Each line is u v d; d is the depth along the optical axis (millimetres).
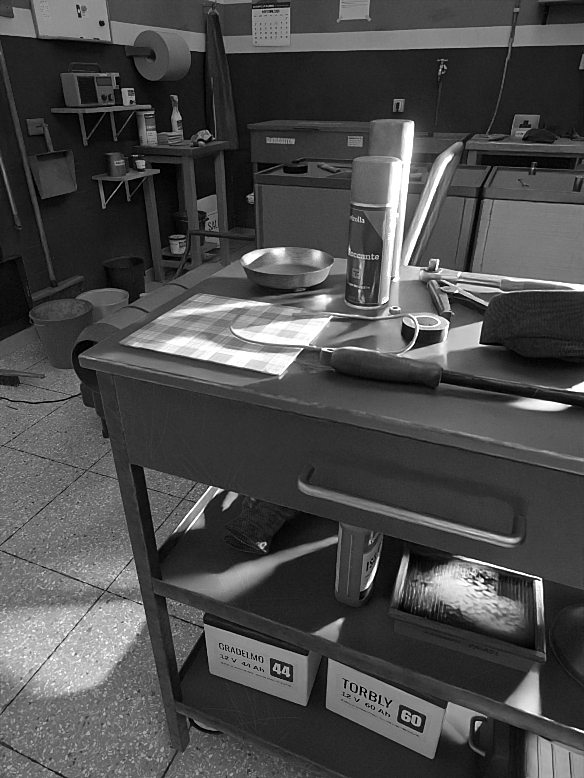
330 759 949
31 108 2609
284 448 603
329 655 759
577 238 1445
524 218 1472
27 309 2701
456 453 521
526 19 3345
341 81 3903
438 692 706
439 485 546
